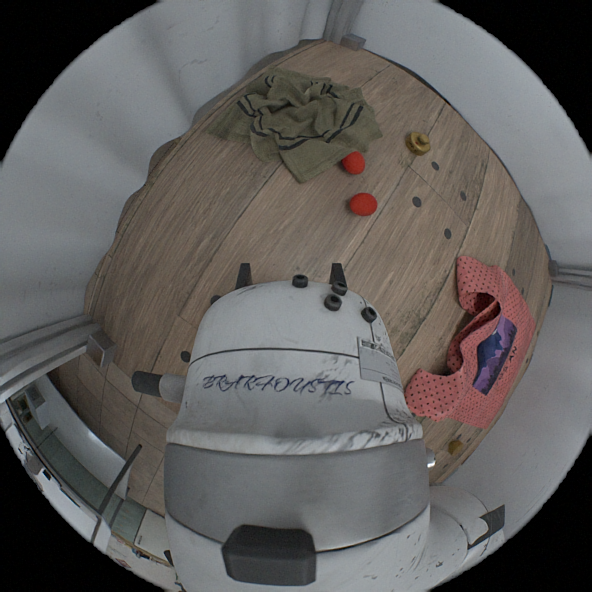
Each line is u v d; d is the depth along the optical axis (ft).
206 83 0.626
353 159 0.759
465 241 0.945
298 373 0.170
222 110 0.776
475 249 0.956
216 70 0.579
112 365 3.335
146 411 3.494
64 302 0.630
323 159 0.809
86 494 1.852
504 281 0.929
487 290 0.825
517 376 1.139
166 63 0.329
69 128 0.194
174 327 0.869
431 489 0.170
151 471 3.674
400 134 0.858
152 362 0.874
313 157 0.812
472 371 0.910
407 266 0.927
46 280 0.452
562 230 0.701
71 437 2.621
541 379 0.907
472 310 0.973
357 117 0.767
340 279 0.320
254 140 0.749
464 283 0.880
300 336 0.194
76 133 0.242
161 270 0.839
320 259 0.892
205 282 0.862
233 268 0.867
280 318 0.206
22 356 0.237
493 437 1.089
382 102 0.829
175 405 0.905
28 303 0.349
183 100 0.600
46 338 0.442
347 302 0.236
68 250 0.520
